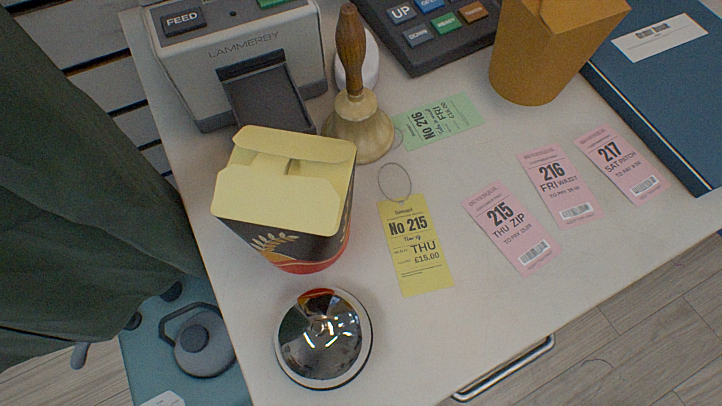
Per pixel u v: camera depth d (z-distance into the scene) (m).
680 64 0.461
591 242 0.382
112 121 0.332
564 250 0.378
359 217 0.393
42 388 1.125
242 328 0.344
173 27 0.337
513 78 0.428
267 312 0.350
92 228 0.361
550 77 0.412
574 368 1.159
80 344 0.815
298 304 0.314
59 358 1.161
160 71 0.478
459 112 0.452
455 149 0.430
